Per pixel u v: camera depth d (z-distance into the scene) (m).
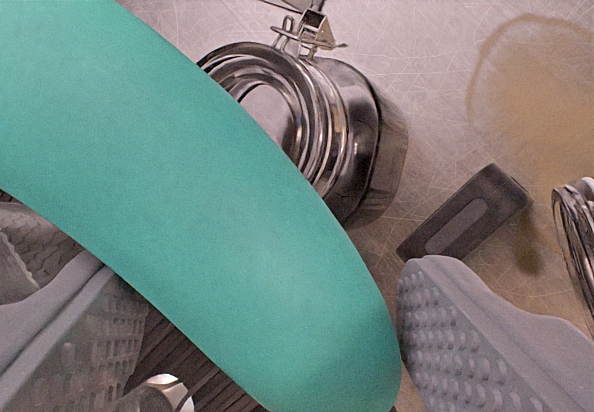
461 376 0.077
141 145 0.072
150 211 0.074
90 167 0.072
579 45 0.302
